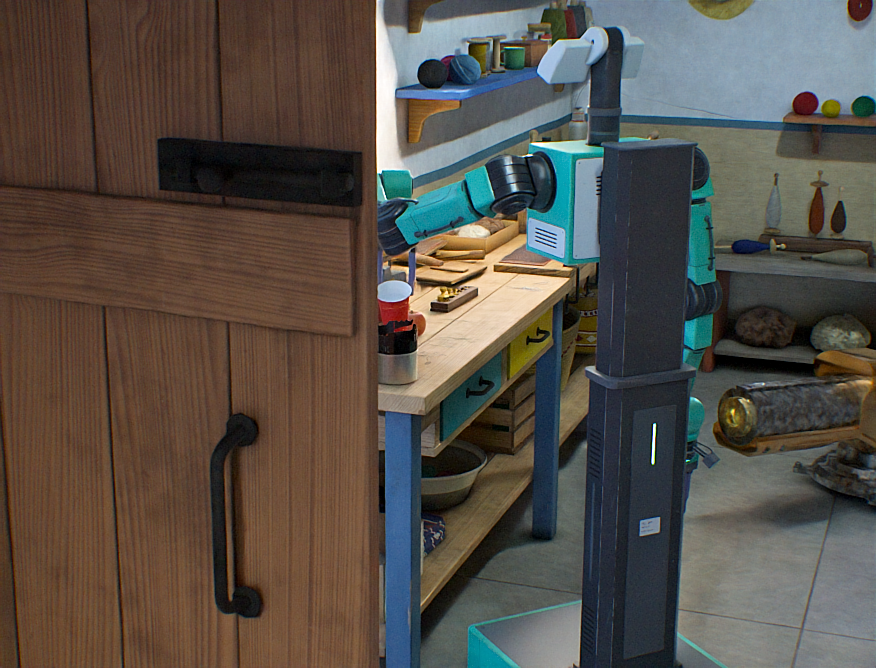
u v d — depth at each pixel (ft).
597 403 8.974
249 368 4.604
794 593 12.670
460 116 15.760
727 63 19.415
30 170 4.780
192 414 4.743
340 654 4.724
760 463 15.821
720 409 13.987
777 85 19.272
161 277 4.605
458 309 11.799
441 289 11.712
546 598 12.531
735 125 19.581
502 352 11.707
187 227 4.518
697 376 18.977
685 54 19.571
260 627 4.836
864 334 18.820
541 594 12.607
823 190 19.408
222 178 4.239
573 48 8.870
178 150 4.451
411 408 9.590
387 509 9.939
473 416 11.127
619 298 8.752
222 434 4.712
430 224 9.123
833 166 19.289
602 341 8.922
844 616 12.255
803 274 18.327
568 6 18.387
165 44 4.447
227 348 4.628
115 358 4.820
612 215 8.664
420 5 13.916
